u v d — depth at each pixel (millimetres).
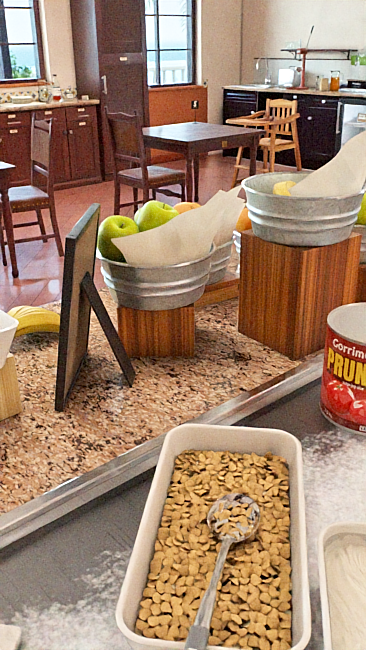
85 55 6580
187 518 689
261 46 8064
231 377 1041
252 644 543
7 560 693
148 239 972
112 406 963
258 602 579
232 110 8013
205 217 994
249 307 1153
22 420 931
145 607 582
